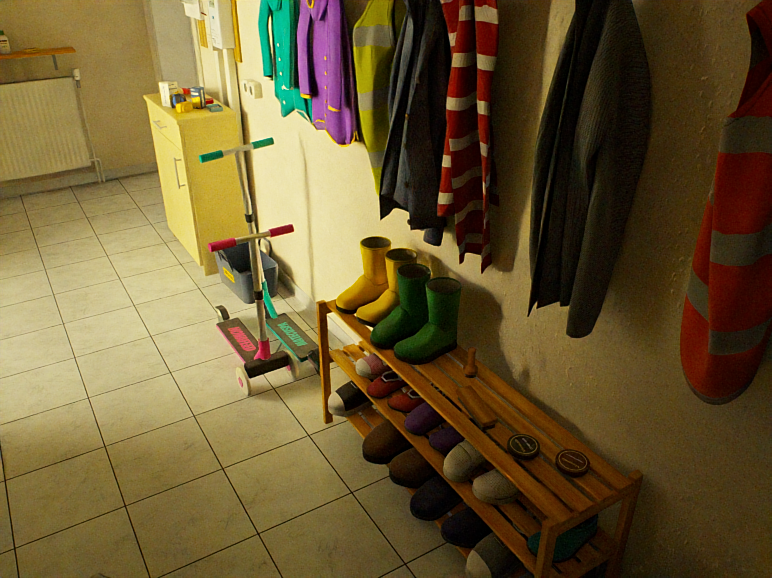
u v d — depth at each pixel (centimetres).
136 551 194.9
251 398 257.6
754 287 103.1
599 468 154.0
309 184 279.3
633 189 133.5
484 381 184.4
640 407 149.4
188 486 217.4
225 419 246.8
